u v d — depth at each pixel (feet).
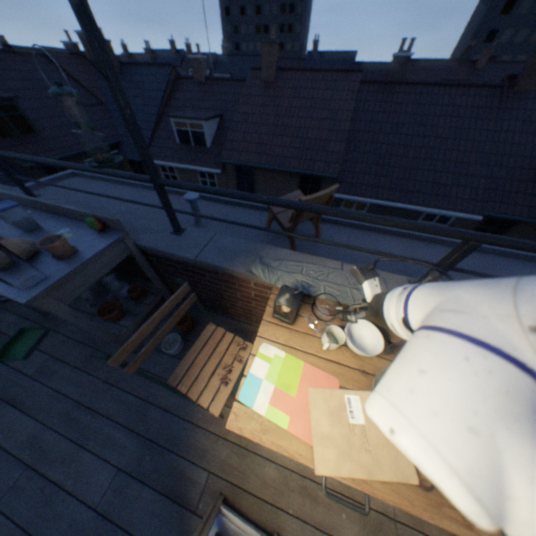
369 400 0.634
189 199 7.298
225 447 3.399
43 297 2.487
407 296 0.881
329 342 2.252
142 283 4.822
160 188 3.134
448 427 0.460
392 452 1.723
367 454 1.727
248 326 5.057
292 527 2.809
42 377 4.108
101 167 2.184
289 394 2.041
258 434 1.817
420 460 0.452
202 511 2.893
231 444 3.429
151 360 4.400
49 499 2.941
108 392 3.943
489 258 7.273
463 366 0.518
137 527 2.779
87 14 1.801
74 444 3.381
